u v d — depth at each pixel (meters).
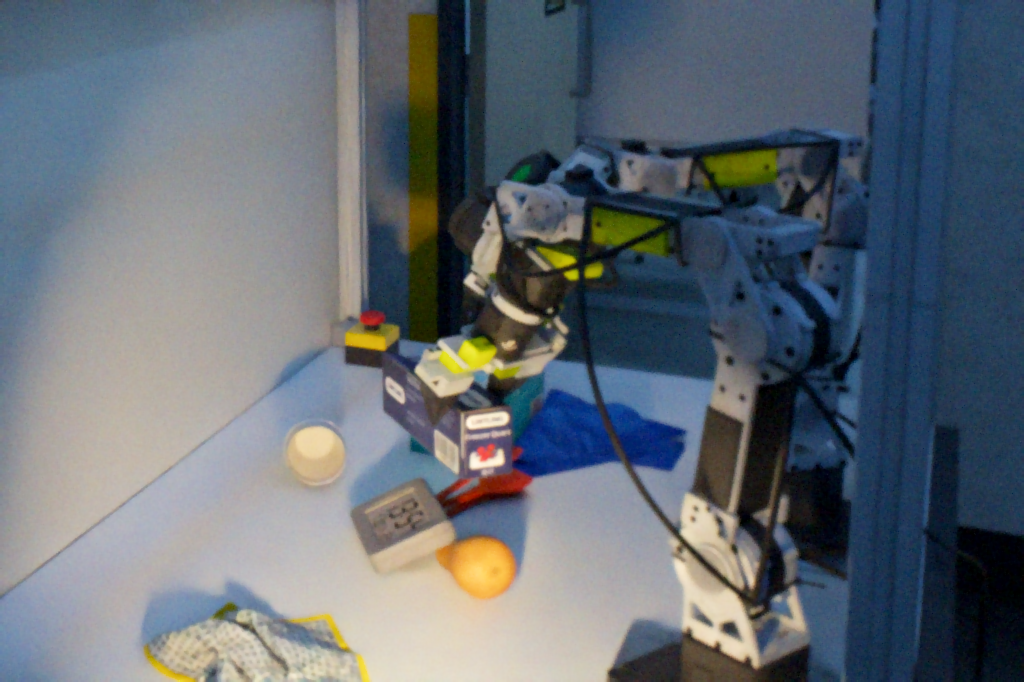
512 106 3.774
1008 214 2.932
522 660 1.421
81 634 1.506
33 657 1.464
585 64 4.249
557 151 4.206
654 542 1.658
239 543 1.699
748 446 1.235
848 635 0.914
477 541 1.536
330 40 2.328
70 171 1.666
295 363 2.281
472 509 1.764
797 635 1.270
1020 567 3.031
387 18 3.556
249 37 2.063
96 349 1.741
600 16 4.443
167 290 1.891
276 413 2.110
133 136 1.789
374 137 3.630
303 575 1.614
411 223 3.614
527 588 1.564
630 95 4.437
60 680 1.420
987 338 2.990
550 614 1.507
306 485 1.854
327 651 1.410
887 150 0.854
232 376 2.081
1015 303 2.953
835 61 4.121
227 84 2.010
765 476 1.263
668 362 4.603
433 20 3.492
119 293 1.782
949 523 1.681
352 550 1.669
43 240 1.625
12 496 1.601
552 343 1.622
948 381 3.043
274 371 2.211
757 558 1.245
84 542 1.718
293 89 2.210
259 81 2.101
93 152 1.708
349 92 2.360
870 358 0.879
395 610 1.528
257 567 1.637
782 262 1.246
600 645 1.443
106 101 1.727
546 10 3.992
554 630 1.475
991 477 3.032
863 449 0.890
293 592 1.576
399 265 3.655
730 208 1.277
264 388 2.182
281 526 1.739
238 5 2.026
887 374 0.880
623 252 5.945
